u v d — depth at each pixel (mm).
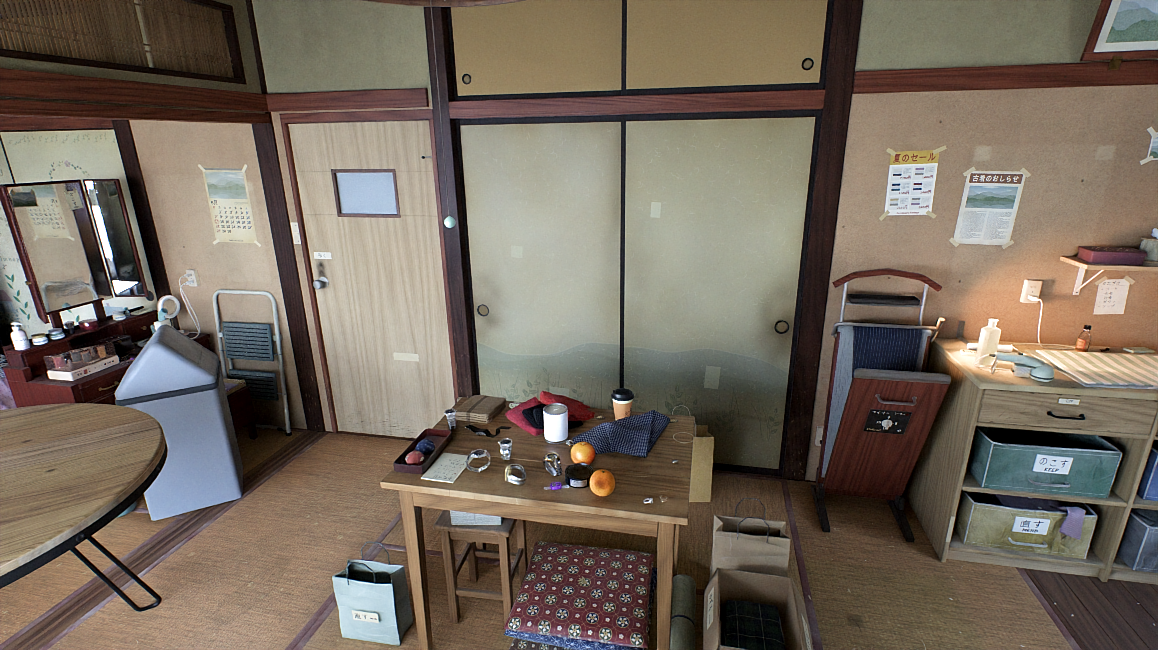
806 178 2479
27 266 2645
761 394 2821
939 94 2272
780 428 2854
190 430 2613
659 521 1530
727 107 2440
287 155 2952
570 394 3088
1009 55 2185
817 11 2284
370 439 3365
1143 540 2118
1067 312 2411
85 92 2044
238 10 2712
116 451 1772
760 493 2794
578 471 1679
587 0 2482
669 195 2625
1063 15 2113
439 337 3107
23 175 3386
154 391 2504
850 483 2576
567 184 2745
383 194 2937
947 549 2303
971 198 2357
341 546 2475
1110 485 2111
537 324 3004
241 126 2971
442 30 2595
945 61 2234
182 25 2466
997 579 2231
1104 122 2185
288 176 3001
